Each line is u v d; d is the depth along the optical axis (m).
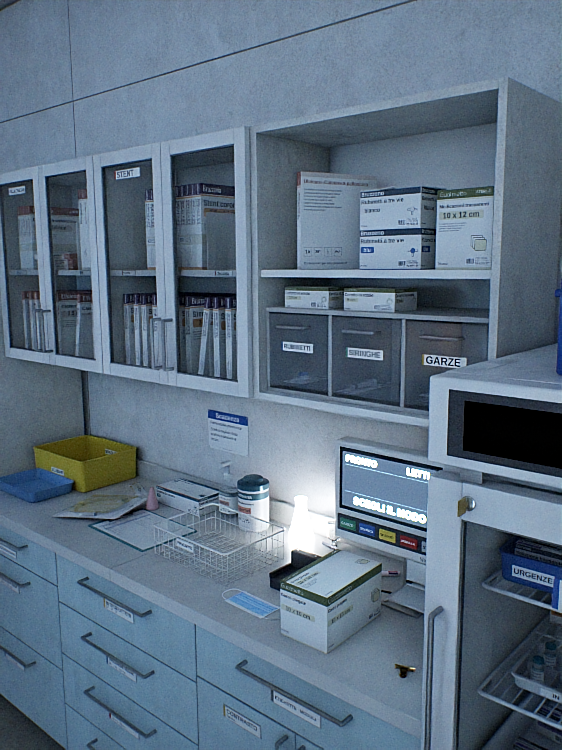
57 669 2.358
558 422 1.023
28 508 2.519
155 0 2.494
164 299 2.072
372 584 1.691
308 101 2.094
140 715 2.042
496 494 1.113
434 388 1.159
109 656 2.045
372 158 1.919
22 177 2.534
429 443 1.178
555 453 1.032
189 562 1.987
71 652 2.277
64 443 2.997
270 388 1.894
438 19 1.784
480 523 1.138
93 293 2.319
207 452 2.610
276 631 1.662
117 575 1.988
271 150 1.826
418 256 1.565
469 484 1.144
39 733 2.627
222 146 1.837
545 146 1.502
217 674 1.773
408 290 1.670
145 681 2.002
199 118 2.417
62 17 2.890
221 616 1.735
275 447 2.367
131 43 2.613
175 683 1.902
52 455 2.790
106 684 2.152
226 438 2.522
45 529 2.317
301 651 1.575
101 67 2.754
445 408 1.149
